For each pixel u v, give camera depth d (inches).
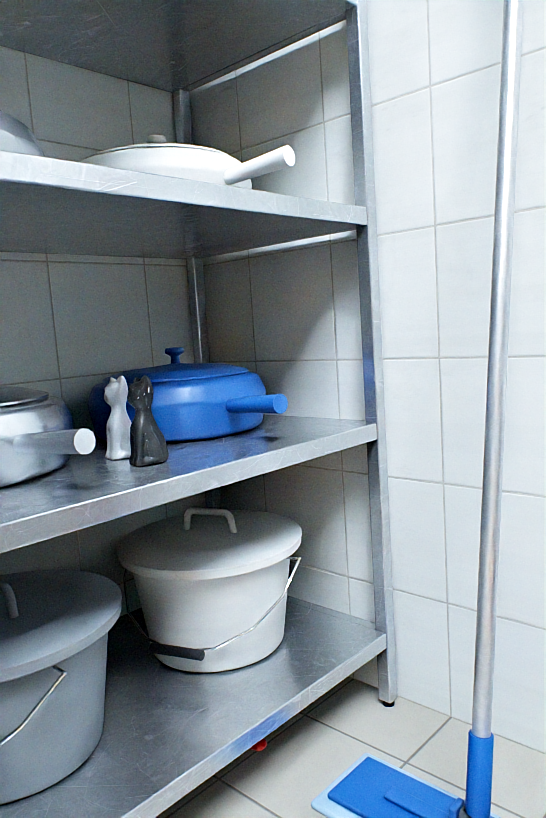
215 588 37.73
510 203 30.31
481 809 30.62
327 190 43.30
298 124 44.18
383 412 41.60
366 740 40.65
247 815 35.04
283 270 46.90
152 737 33.45
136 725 34.57
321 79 42.40
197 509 42.53
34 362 42.79
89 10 36.50
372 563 43.04
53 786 30.25
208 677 38.90
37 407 30.77
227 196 31.05
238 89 47.43
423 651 43.20
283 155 34.78
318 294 45.04
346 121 41.55
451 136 36.95
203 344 52.02
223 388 38.71
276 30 40.48
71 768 30.84
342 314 43.88
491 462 30.55
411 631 43.64
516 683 38.93
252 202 32.29
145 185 27.58
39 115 42.37
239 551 38.62
